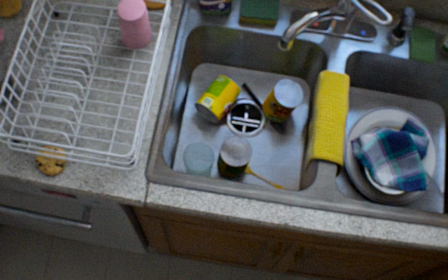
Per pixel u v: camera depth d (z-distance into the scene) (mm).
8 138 1239
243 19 1376
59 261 2056
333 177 1246
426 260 1427
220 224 1390
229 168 1356
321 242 1404
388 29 1397
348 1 1254
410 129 1440
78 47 1358
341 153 1260
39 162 1230
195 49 1469
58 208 1516
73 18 1390
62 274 2038
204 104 1422
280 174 1436
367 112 1454
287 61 1479
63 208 1503
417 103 1518
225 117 1492
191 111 1495
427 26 1408
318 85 1348
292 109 1418
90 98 1307
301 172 1430
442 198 1413
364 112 1507
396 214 1215
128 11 1232
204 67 1542
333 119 1285
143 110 1201
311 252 1553
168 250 1859
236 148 1345
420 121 1444
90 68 1337
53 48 1330
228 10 1388
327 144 1263
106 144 1266
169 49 1360
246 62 1518
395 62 1390
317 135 1277
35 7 1390
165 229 1587
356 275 1777
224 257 1817
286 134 1477
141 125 1203
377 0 1393
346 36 1373
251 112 1543
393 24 1401
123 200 1224
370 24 1388
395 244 1207
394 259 1484
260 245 1556
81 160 1250
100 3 1408
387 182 1408
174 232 1575
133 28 1252
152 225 1528
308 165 1308
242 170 1384
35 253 2064
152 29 1381
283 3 1419
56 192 1323
